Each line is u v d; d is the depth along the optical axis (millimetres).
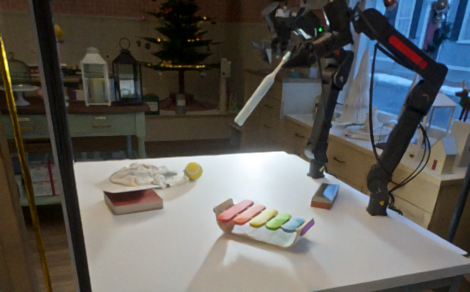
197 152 4786
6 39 5381
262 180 1623
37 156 4345
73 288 2245
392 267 1059
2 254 1148
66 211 668
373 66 1115
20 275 1191
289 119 3645
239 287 944
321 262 1065
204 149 4917
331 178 1696
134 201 1294
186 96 5104
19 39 5427
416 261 1093
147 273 978
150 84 6218
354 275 1015
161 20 4882
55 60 568
